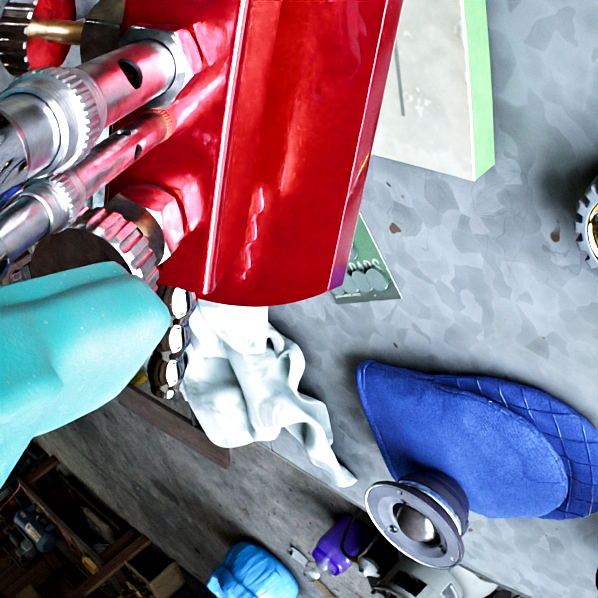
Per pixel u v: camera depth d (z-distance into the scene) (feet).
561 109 1.171
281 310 2.165
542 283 1.422
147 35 0.379
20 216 0.286
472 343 1.668
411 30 1.180
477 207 1.436
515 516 1.761
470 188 1.421
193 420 8.428
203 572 15.649
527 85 1.193
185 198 0.451
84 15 2.018
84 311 0.260
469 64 1.150
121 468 15.189
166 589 17.052
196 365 2.501
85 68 0.313
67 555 19.444
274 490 9.813
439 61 1.179
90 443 15.949
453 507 1.745
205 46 0.401
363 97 0.535
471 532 2.121
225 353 2.338
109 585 18.540
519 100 1.223
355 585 9.857
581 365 1.460
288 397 2.249
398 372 1.846
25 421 0.217
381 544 7.977
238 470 10.314
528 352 1.554
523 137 1.263
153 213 0.424
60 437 18.098
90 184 0.337
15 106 0.257
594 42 1.051
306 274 0.618
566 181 1.248
